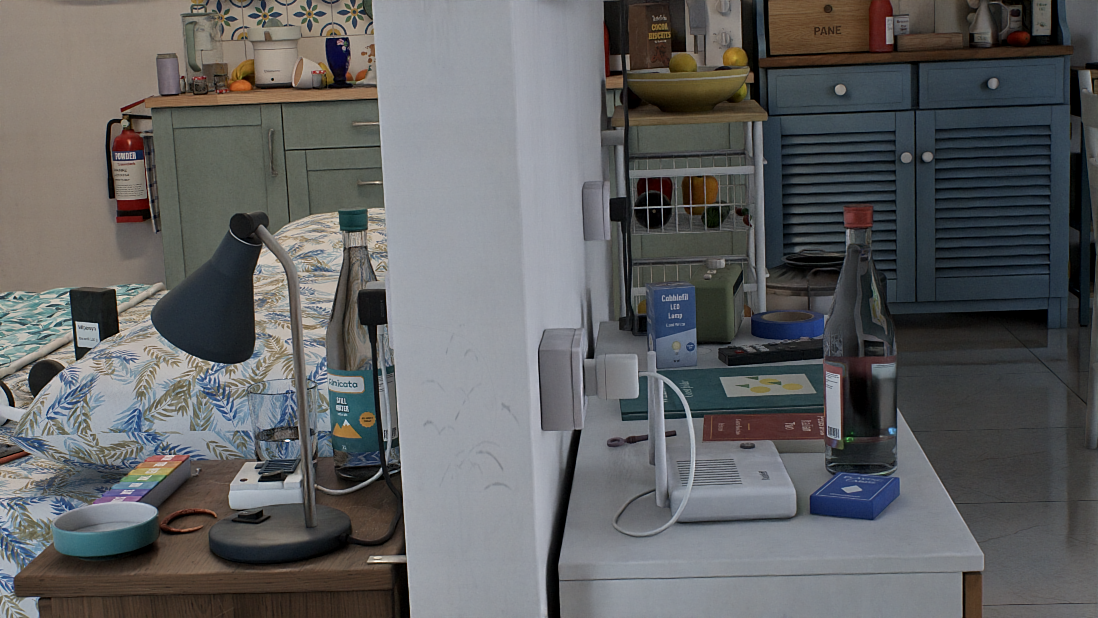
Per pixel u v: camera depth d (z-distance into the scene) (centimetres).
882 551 157.5
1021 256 524.2
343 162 506.4
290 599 154.8
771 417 202.4
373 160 505.7
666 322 237.6
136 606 155.9
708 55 510.9
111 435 200.5
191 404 199.9
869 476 174.9
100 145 571.1
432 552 151.6
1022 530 335.8
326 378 199.2
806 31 522.7
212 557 158.2
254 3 558.0
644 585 158.2
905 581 156.6
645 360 245.0
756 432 195.8
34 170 574.0
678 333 238.1
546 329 167.1
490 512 150.5
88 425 200.5
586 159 274.1
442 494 150.5
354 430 179.7
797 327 254.5
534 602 151.8
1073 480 367.7
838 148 520.8
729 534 164.4
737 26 508.8
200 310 156.1
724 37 506.3
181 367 203.0
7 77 568.8
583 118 268.1
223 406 199.3
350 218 177.9
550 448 170.4
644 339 260.0
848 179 522.1
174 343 156.2
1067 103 515.7
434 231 146.2
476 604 152.2
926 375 472.8
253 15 558.7
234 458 200.7
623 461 192.0
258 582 153.8
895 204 523.2
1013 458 386.8
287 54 525.4
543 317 166.6
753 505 167.1
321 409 197.3
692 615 158.5
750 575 157.4
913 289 526.9
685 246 505.2
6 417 235.5
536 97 166.9
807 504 172.9
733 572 157.4
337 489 178.8
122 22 563.0
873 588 156.9
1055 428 411.0
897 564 156.3
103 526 164.9
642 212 352.5
